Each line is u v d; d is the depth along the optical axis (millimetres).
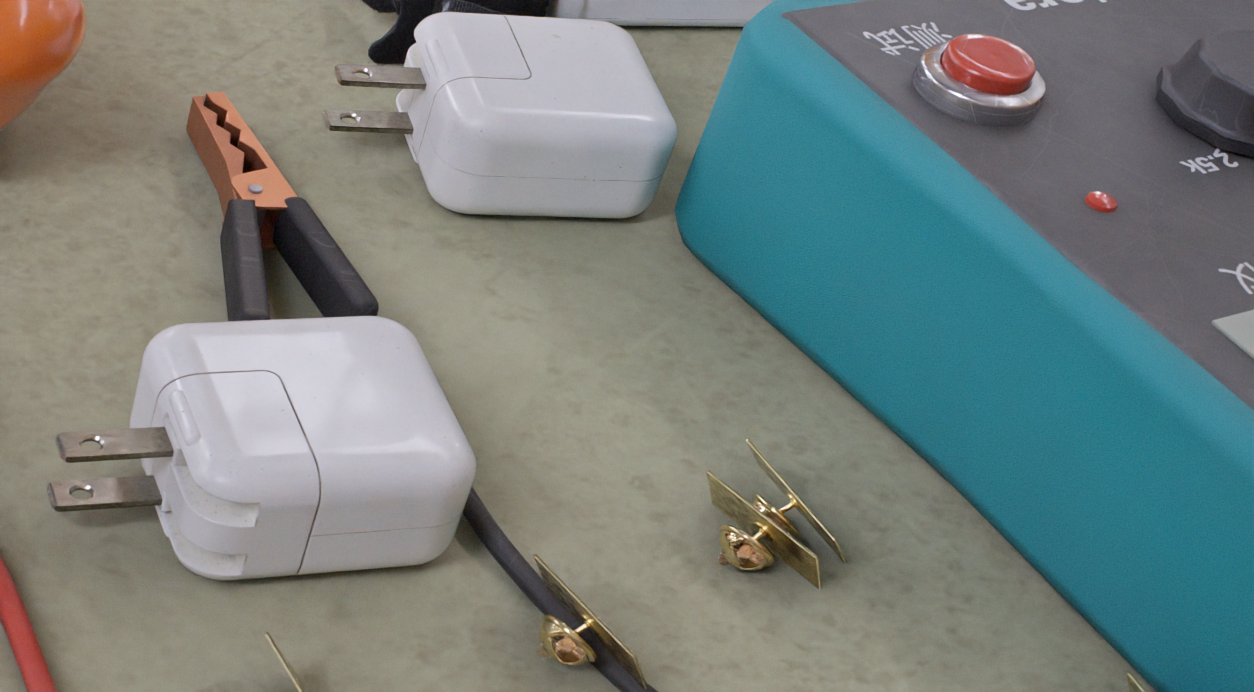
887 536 483
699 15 607
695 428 495
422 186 537
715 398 504
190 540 425
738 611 458
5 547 429
